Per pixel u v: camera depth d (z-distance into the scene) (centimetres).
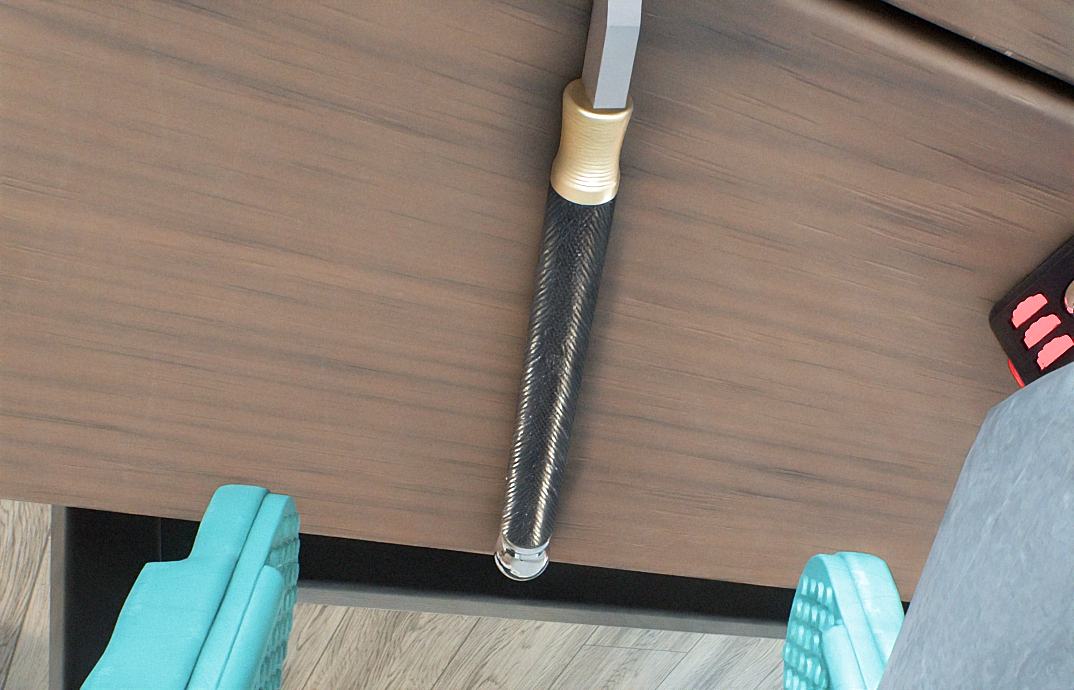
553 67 22.7
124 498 28.4
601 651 187.8
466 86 22.5
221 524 17.2
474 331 27.2
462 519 32.0
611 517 33.6
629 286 27.3
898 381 32.2
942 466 35.7
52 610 41.3
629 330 28.3
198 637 15.0
